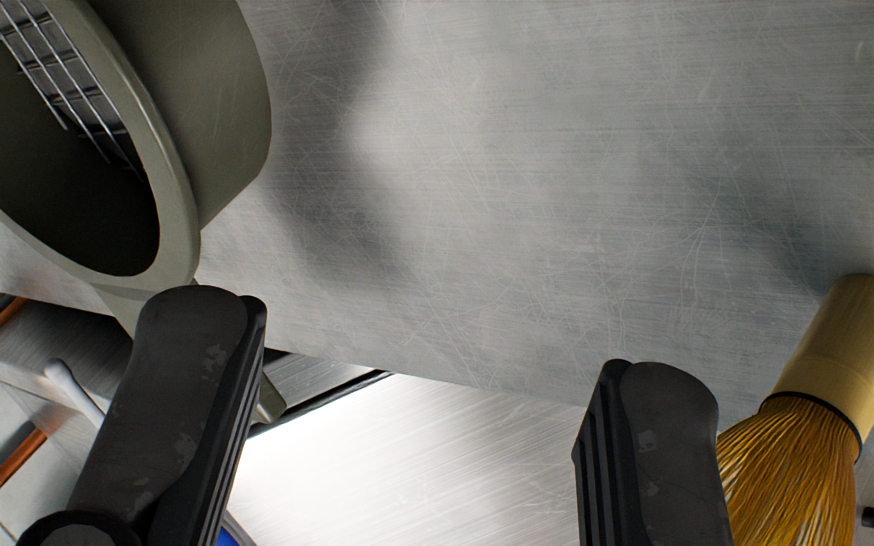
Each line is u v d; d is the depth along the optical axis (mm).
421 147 389
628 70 306
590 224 363
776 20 264
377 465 700
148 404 107
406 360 508
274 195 476
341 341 535
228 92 403
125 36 363
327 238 474
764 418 274
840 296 301
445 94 361
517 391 467
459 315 452
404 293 467
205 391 109
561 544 749
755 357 358
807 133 282
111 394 726
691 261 345
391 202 425
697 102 299
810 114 277
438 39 344
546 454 707
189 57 383
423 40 349
